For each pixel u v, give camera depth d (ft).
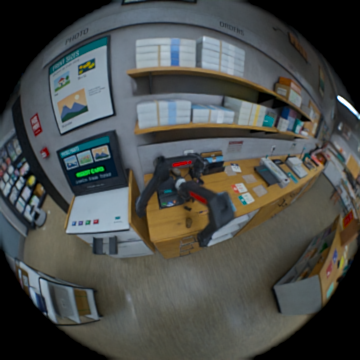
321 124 3.923
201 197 1.444
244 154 4.163
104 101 1.859
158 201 2.918
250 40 1.079
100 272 3.437
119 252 3.364
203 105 2.412
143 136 2.840
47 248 3.158
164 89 2.146
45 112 1.214
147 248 3.477
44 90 0.775
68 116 1.667
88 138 1.973
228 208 1.252
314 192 6.606
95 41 0.653
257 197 2.995
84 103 1.675
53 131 1.699
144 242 3.103
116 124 2.396
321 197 6.034
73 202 2.399
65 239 4.094
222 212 1.269
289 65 1.381
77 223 2.004
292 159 4.075
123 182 2.724
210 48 1.097
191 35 1.185
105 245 2.713
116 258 4.097
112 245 2.344
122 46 1.091
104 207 2.407
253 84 1.645
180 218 2.608
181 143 3.228
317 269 0.983
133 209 2.608
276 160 4.505
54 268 2.518
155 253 4.478
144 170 3.530
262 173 3.546
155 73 1.610
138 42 0.841
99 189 2.658
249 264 3.875
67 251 3.639
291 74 1.700
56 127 1.689
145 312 2.468
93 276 3.188
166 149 3.240
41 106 1.009
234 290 3.116
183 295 3.167
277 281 2.836
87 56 0.879
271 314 1.525
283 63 1.413
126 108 2.215
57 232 4.213
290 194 3.476
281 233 4.675
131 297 2.902
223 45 1.038
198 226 2.464
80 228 1.933
